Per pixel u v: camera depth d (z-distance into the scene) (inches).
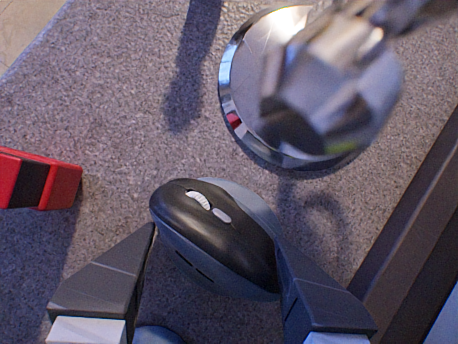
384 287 7.27
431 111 8.91
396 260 7.36
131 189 7.86
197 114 8.21
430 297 7.61
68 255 7.56
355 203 8.42
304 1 8.83
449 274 7.71
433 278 7.66
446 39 9.18
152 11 8.35
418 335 7.49
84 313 3.65
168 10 8.40
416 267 7.40
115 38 8.18
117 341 3.52
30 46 7.98
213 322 7.75
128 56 8.17
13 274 7.39
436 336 7.10
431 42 9.12
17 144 7.68
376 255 7.81
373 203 8.47
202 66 8.35
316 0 8.87
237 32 8.33
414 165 8.70
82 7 8.17
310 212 8.27
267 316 7.90
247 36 8.08
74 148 7.81
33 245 7.50
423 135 8.81
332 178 8.42
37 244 7.51
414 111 8.85
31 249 7.49
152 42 8.27
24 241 7.49
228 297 7.85
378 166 8.59
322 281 4.87
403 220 7.74
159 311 7.65
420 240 7.47
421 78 8.98
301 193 8.29
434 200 7.61
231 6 8.59
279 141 7.88
